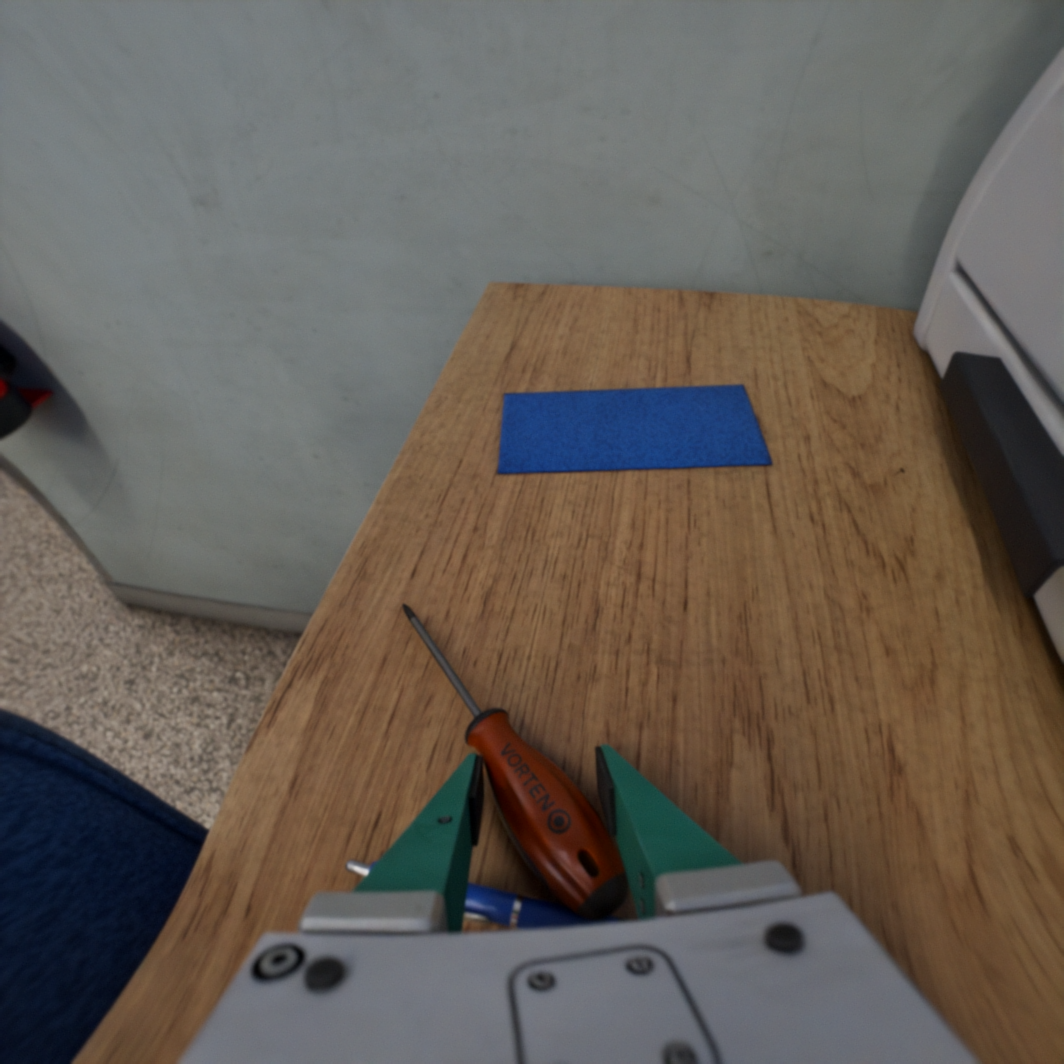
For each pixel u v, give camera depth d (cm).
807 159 42.9
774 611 25.8
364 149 48.1
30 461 90.3
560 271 53.8
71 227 57.9
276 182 51.2
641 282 53.2
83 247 59.3
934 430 33.6
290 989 8.1
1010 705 22.1
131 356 69.8
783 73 39.0
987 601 25.5
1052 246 25.7
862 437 33.3
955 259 34.0
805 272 49.8
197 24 43.8
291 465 79.9
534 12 39.0
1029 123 29.7
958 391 27.8
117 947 23.6
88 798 21.9
